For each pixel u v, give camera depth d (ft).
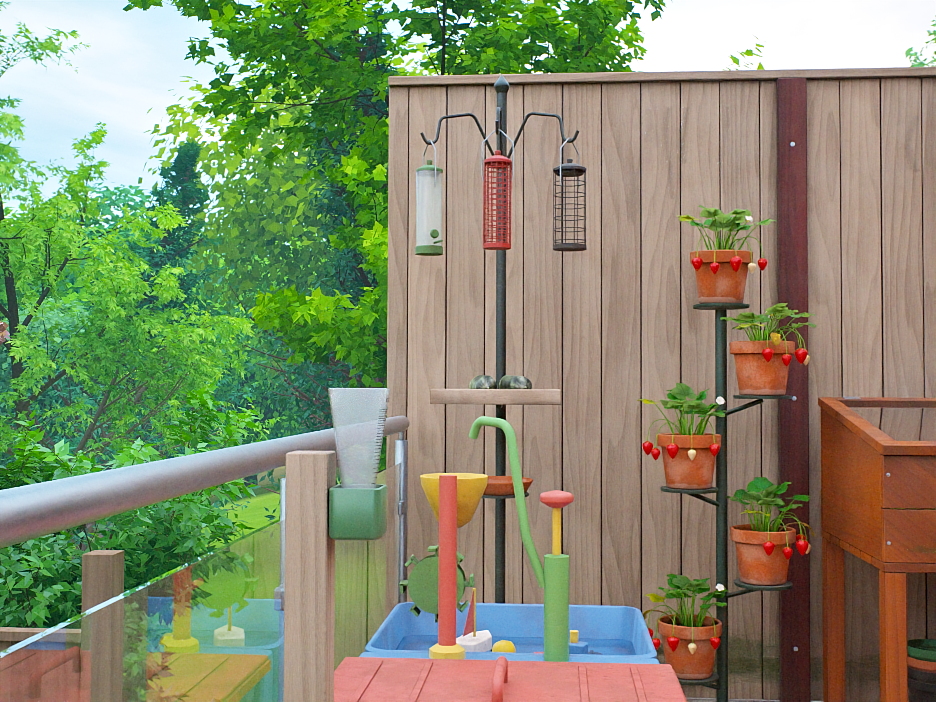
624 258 9.708
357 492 4.163
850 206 9.574
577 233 8.878
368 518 4.157
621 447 9.651
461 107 9.874
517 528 9.700
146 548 19.696
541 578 5.930
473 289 9.808
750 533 8.346
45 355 59.480
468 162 9.852
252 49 29.198
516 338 9.761
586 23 28.299
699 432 8.578
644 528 9.613
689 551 9.575
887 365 9.497
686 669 8.379
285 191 122.968
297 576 4.190
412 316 9.841
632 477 9.635
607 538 9.633
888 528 7.428
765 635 9.500
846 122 9.603
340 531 4.163
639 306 9.683
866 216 9.560
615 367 9.680
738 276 8.669
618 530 9.628
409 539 9.770
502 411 9.047
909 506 7.423
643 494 9.624
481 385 8.450
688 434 8.599
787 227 9.524
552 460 9.697
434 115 9.891
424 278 9.845
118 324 61.622
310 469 4.200
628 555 9.613
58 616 19.459
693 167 9.693
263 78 30.706
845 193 9.582
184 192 105.633
